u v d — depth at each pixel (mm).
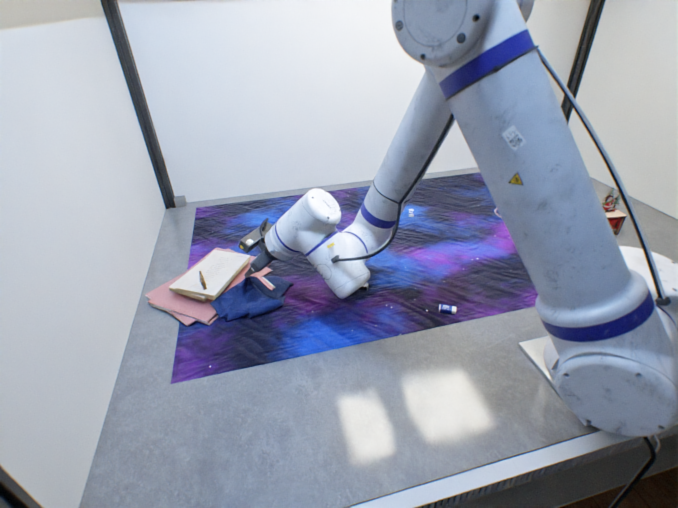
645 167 1525
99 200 931
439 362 895
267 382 855
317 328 991
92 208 886
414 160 789
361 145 1683
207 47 1340
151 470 699
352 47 1461
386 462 705
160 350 938
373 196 891
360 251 921
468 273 1177
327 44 1433
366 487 669
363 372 874
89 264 827
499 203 573
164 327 1003
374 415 784
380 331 979
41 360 612
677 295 644
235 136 1525
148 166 1413
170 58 1329
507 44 477
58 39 850
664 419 540
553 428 755
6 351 537
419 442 735
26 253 617
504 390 829
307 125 1575
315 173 1698
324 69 1477
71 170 813
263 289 1113
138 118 1367
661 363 543
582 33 1662
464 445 729
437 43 489
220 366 893
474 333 970
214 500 656
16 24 693
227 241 1352
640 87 1495
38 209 670
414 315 1026
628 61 1525
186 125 1457
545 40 1643
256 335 974
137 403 815
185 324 1000
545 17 1590
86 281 801
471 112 521
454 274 1174
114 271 953
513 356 906
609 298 543
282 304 1058
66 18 909
